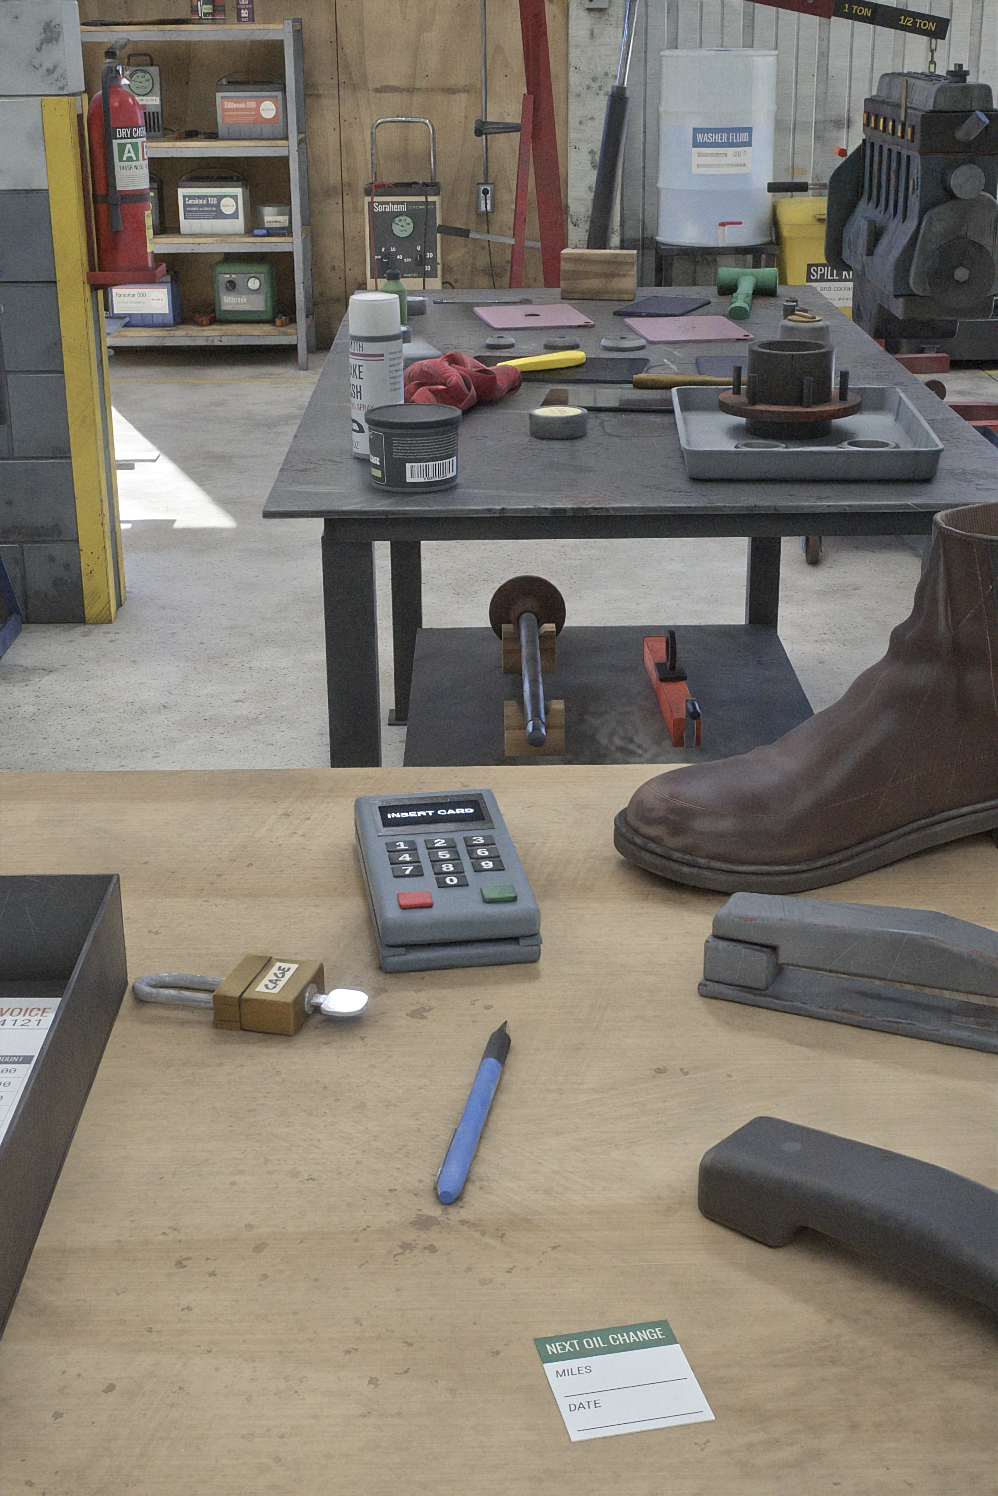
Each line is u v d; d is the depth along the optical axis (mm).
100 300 4724
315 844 1150
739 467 2375
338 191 8302
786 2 6312
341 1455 669
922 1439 673
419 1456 668
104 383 4767
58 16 4351
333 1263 770
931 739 1098
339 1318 738
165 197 8307
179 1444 675
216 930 1045
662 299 3742
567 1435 677
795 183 5931
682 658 3868
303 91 8073
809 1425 680
